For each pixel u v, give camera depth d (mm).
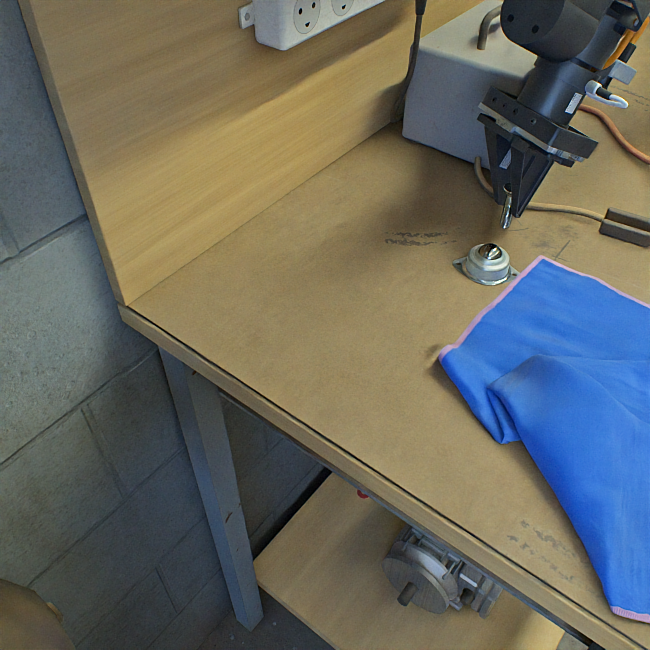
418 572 1033
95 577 841
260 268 670
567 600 435
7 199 497
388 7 753
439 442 520
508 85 705
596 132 864
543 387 516
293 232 712
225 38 574
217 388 752
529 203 737
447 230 714
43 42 443
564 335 599
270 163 708
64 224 550
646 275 661
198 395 727
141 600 973
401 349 590
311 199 756
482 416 528
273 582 1155
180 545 994
